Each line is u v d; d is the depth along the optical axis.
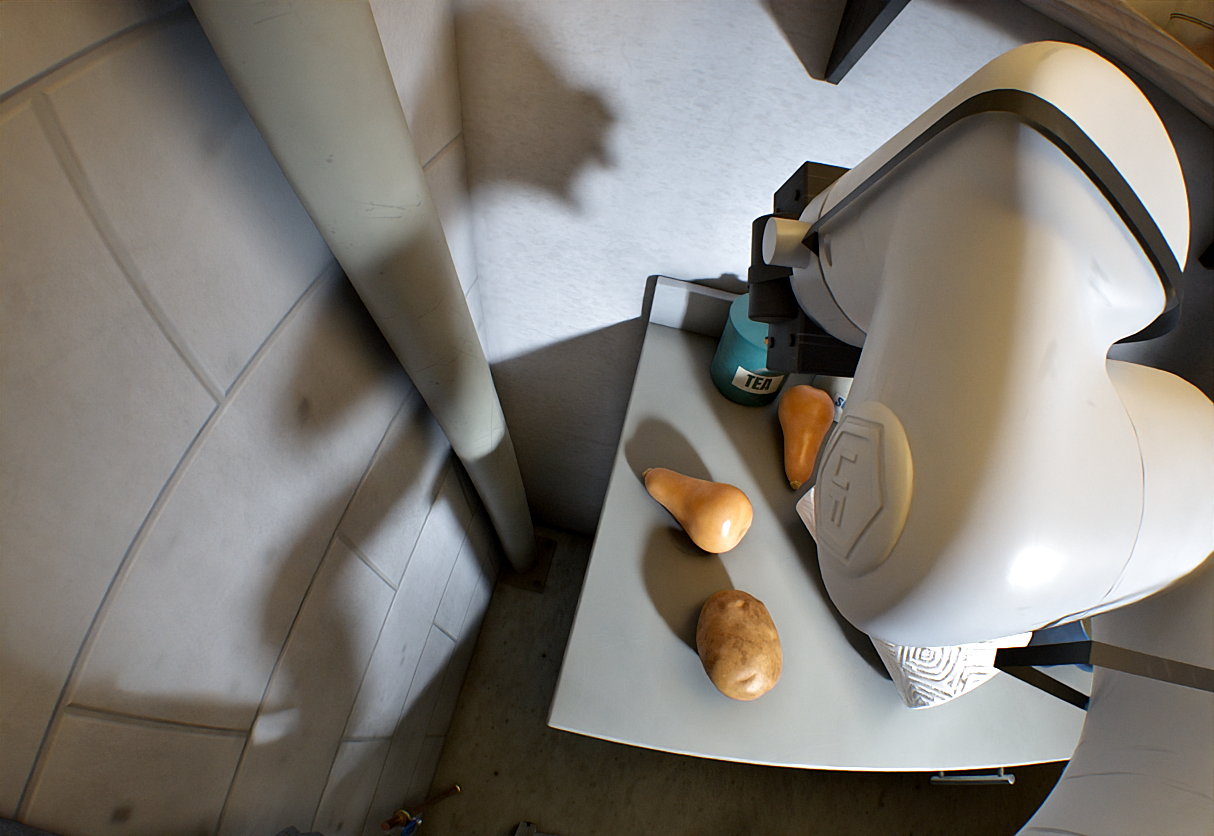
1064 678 0.393
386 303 0.371
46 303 0.139
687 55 0.411
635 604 0.448
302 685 0.413
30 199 0.118
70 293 0.152
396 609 0.644
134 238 0.182
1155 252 0.063
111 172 0.156
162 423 0.228
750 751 0.368
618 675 0.406
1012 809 0.901
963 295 0.083
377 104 0.235
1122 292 0.068
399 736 0.714
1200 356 0.442
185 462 0.251
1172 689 0.073
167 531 0.239
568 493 1.200
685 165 0.506
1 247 0.110
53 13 0.094
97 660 0.177
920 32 0.329
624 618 0.439
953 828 0.895
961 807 0.931
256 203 0.266
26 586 0.135
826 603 0.457
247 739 0.320
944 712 0.384
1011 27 0.291
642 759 1.050
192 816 0.236
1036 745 0.350
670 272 0.627
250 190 0.257
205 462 0.269
